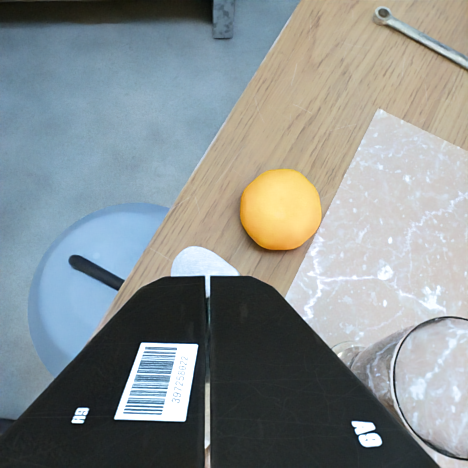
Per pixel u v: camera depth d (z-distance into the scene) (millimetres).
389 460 56
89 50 1241
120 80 1217
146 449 56
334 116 357
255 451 57
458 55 379
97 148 1147
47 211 1084
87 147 1146
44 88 1193
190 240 316
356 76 371
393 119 359
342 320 304
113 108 1187
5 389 952
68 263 598
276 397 65
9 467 54
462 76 378
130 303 87
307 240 322
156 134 1171
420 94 369
